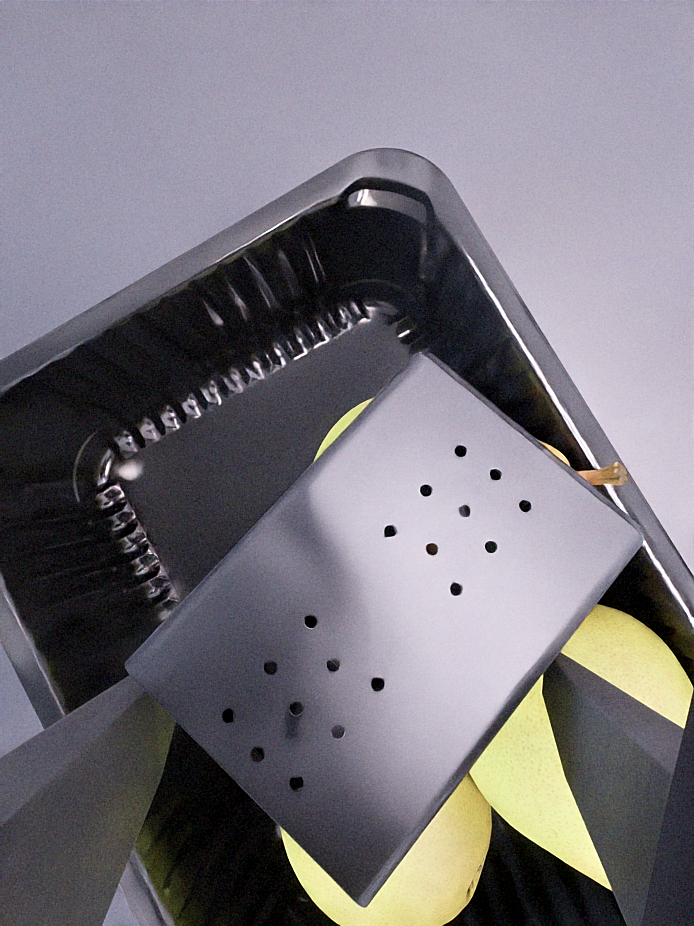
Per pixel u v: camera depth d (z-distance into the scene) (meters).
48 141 0.271
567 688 0.106
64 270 0.267
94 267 0.266
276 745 0.093
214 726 0.093
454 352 0.240
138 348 0.214
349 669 0.096
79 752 0.085
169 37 0.270
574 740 0.104
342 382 0.255
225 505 0.255
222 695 0.094
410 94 0.261
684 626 0.179
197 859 0.204
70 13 0.274
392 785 0.092
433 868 0.178
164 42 0.270
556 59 0.258
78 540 0.238
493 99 0.259
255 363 0.257
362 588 0.099
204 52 0.269
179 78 0.269
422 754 0.093
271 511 0.102
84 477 0.252
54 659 0.194
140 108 0.269
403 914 0.178
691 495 0.243
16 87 0.274
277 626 0.097
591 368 0.249
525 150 0.257
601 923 0.188
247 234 0.194
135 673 0.095
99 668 0.209
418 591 0.099
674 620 0.182
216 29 0.269
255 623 0.097
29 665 0.190
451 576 0.100
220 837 0.219
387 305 0.255
